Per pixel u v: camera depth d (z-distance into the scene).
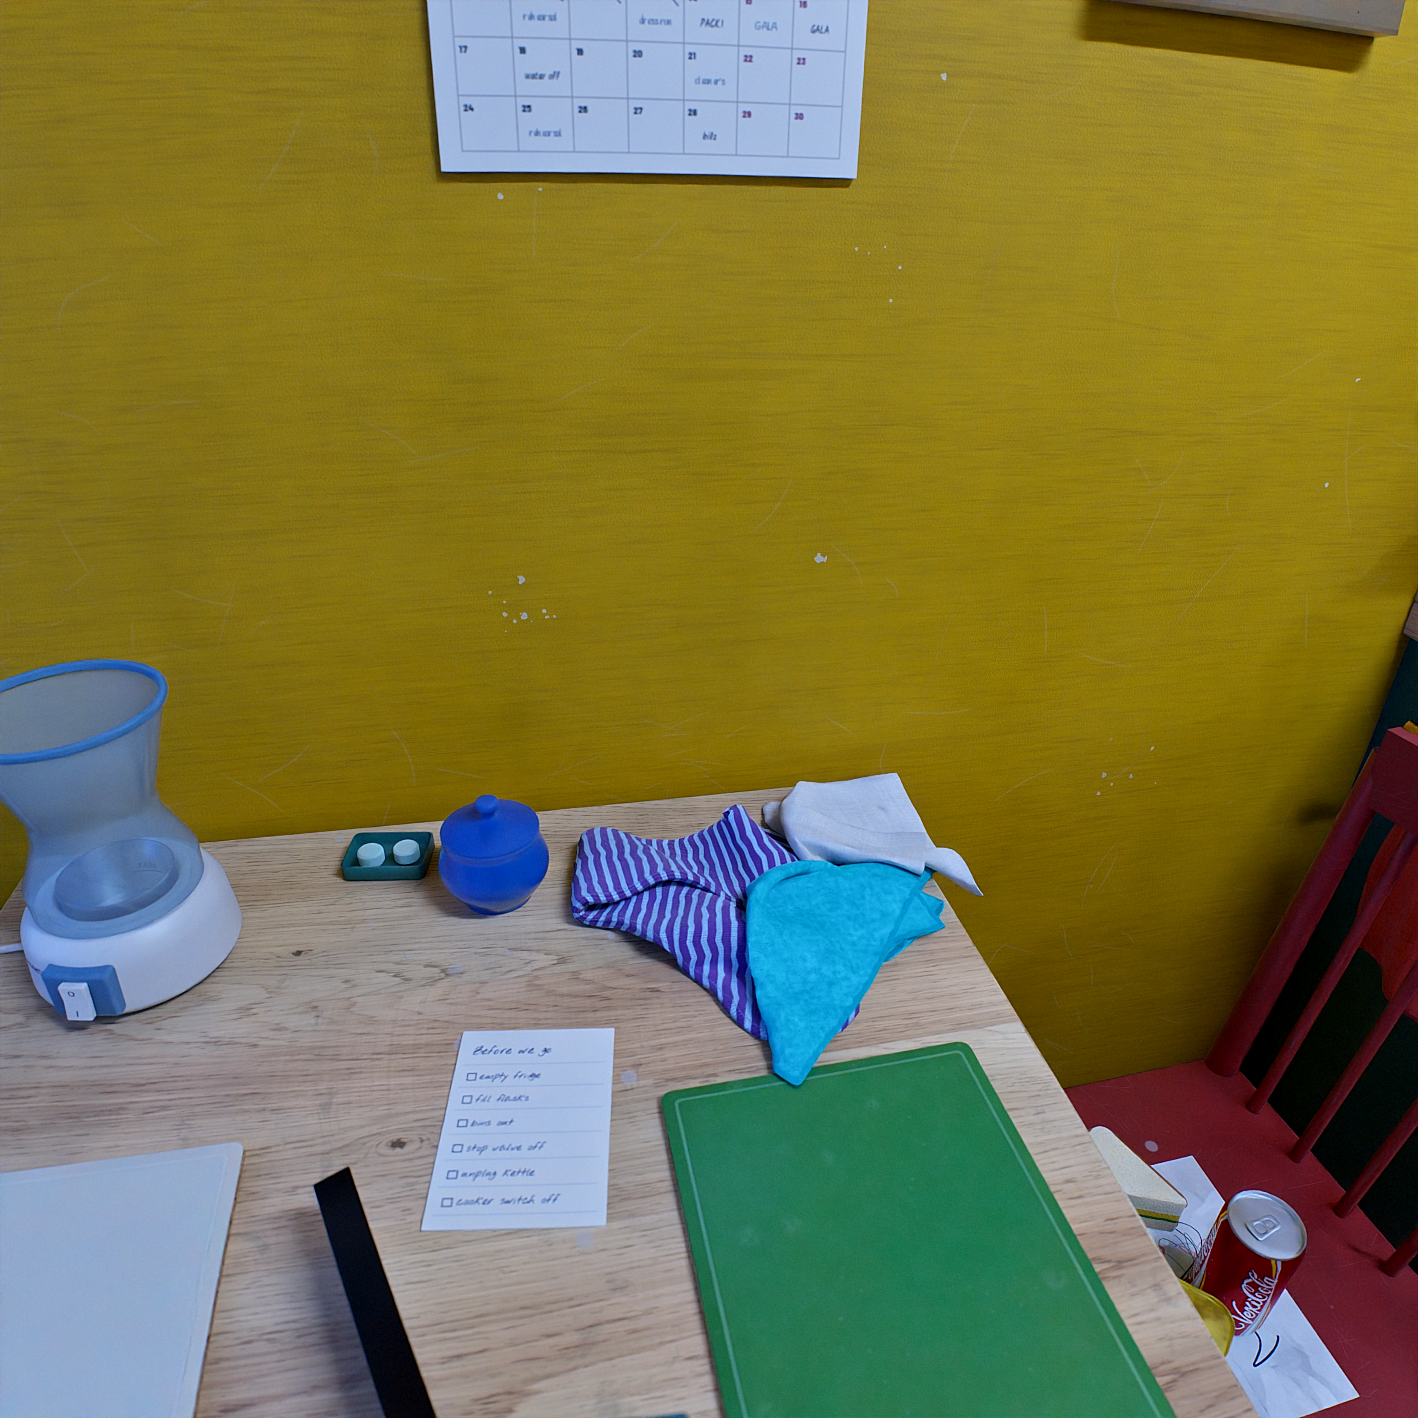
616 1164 0.563
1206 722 1.021
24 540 0.694
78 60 0.561
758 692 0.889
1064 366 0.793
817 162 0.674
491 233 0.661
